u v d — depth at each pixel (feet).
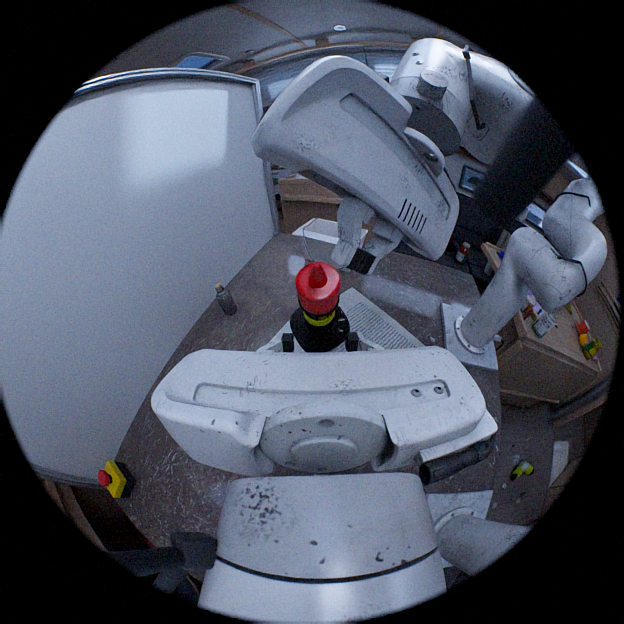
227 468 0.240
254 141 0.221
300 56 1.578
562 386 0.921
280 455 0.245
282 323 1.520
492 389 0.909
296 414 0.207
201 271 1.515
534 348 1.119
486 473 0.521
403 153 0.272
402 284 1.720
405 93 0.177
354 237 0.380
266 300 1.703
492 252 2.322
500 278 0.763
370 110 0.198
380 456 0.251
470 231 3.804
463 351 1.131
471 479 0.543
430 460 0.178
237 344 1.415
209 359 0.378
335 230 1.927
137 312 0.989
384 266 1.918
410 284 1.714
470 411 0.193
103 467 0.527
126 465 0.671
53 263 0.336
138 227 0.833
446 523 0.360
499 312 0.812
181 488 0.672
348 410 0.205
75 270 0.490
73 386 0.486
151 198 0.838
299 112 0.173
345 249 0.412
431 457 0.178
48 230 0.251
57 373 0.381
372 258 0.438
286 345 0.526
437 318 1.418
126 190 0.643
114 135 0.358
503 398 2.293
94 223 0.528
